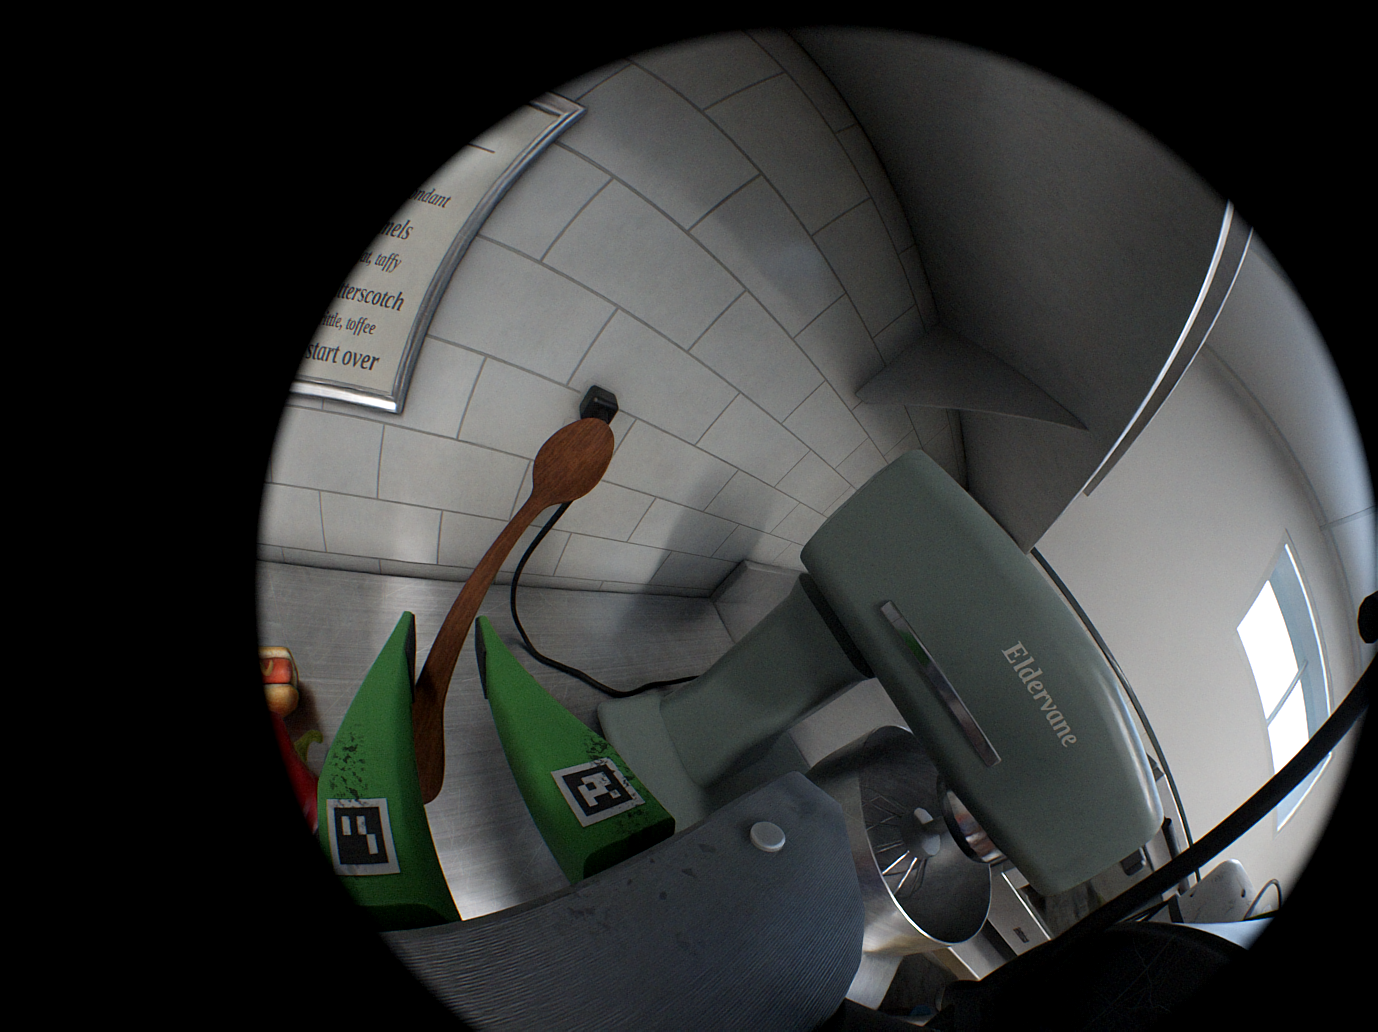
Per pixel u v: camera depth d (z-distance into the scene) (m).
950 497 0.186
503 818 0.136
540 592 0.305
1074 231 0.077
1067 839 0.125
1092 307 0.123
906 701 0.187
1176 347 0.083
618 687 0.322
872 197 0.151
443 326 0.069
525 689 0.055
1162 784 0.271
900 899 0.245
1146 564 0.719
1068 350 0.184
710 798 0.276
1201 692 0.562
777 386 0.309
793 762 0.400
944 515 0.185
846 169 0.119
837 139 0.089
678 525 0.399
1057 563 0.877
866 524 0.210
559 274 0.106
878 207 0.162
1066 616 0.150
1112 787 0.117
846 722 0.640
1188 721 0.575
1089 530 0.826
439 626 0.173
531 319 0.119
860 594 0.207
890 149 0.094
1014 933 0.331
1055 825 0.130
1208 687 0.547
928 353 0.329
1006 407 0.287
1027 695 0.151
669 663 0.409
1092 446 0.257
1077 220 0.067
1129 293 0.085
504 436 0.171
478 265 0.057
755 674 0.264
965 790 0.161
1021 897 0.354
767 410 0.330
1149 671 0.688
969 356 0.305
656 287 0.160
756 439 0.358
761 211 0.139
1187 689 0.597
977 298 0.225
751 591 0.629
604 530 0.327
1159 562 0.693
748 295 0.205
